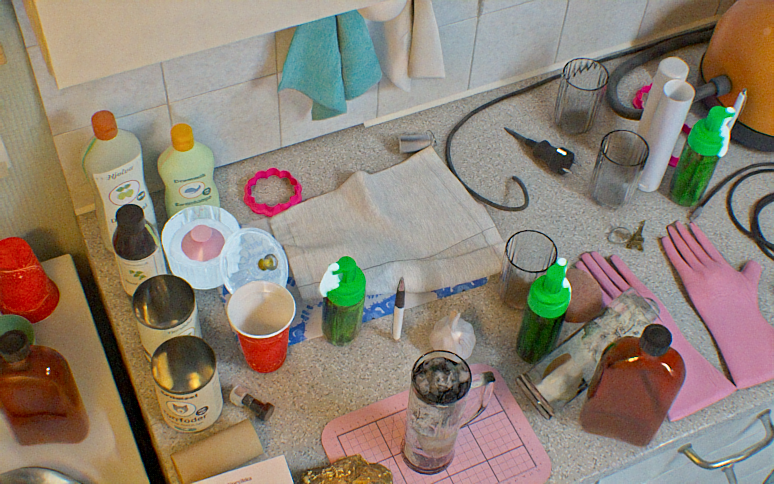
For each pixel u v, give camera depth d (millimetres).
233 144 1531
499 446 1321
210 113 1464
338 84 1420
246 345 1309
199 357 1308
